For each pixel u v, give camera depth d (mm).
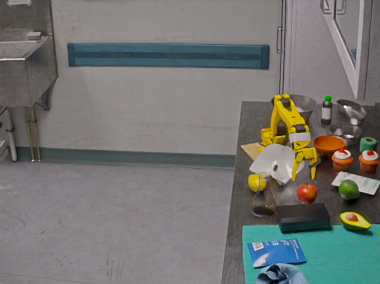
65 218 3441
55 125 3985
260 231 1717
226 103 3754
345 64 1476
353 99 2613
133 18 3576
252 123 2407
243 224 1757
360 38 1246
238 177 2013
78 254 3120
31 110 3930
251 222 1765
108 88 3811
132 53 3655
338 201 1853
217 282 2890
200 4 3484
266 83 3658
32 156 4092
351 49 1419
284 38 2948
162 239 3237
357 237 1667
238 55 3574
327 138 2169
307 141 1859
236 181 1989
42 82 3539
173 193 3677
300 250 1603
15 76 3297
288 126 1900
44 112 3951
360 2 1239
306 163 2089
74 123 3959
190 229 3318
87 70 3772
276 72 3616
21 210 3523
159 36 3608
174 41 3611
